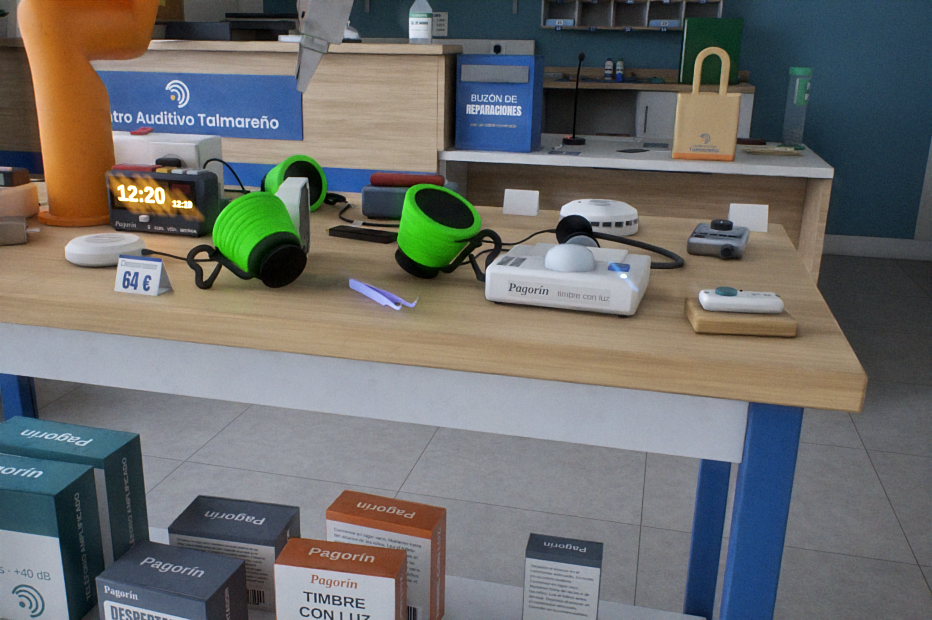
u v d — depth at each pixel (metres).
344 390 0.897
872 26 4.491
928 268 4.566
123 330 0.884
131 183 1.170
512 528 2.075
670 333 0.809
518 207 1.352
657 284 0.972
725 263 1.069
